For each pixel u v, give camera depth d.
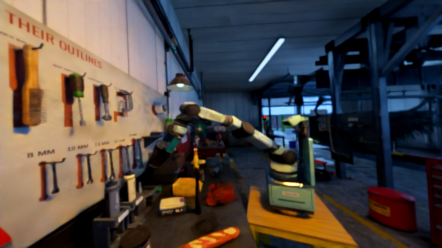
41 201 0.369
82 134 0.491
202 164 1.290
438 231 1.012
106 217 0.417
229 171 1.074
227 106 6.930
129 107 0.719
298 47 3.003
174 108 1.731
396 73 3.149
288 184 0.679
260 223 0.658
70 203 0.440
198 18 2.114
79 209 0.467
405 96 3.421
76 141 0.469
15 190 0.323
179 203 0.590
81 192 0.477
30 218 0.346
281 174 0.767
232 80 5.097
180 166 0.982
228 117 0.634
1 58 0.312
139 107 0.871
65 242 0.428
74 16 0.517
